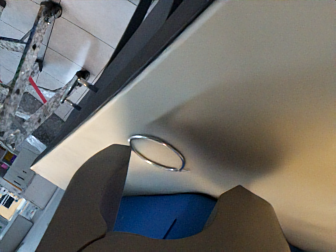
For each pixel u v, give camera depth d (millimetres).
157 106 147
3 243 4342
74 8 1461
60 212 117
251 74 84
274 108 89
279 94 84
